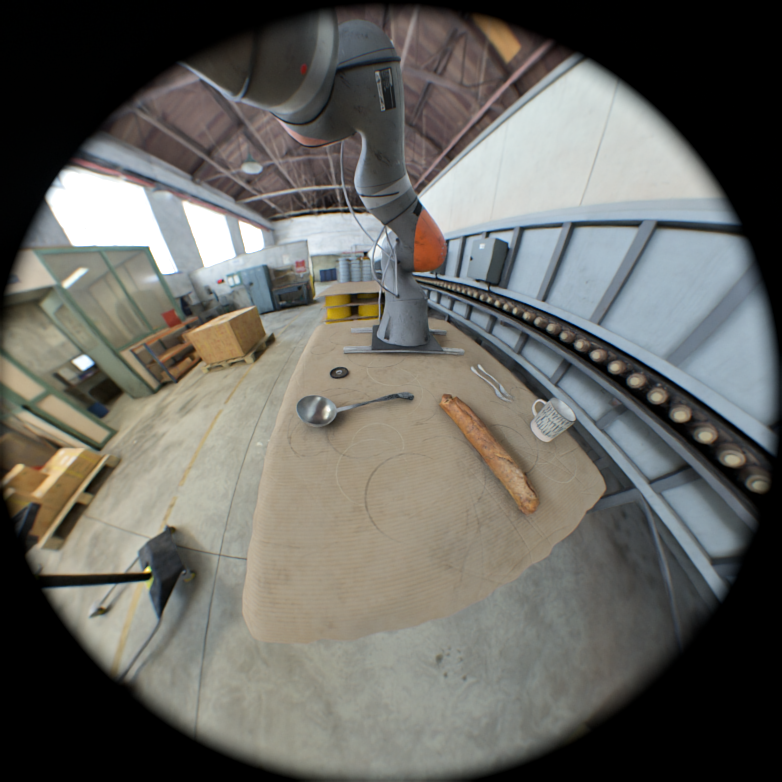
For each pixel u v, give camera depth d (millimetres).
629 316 338
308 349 637
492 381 496
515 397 438
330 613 108
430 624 355
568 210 381
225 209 3279
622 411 414
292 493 234
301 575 140
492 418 374
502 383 491
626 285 307
